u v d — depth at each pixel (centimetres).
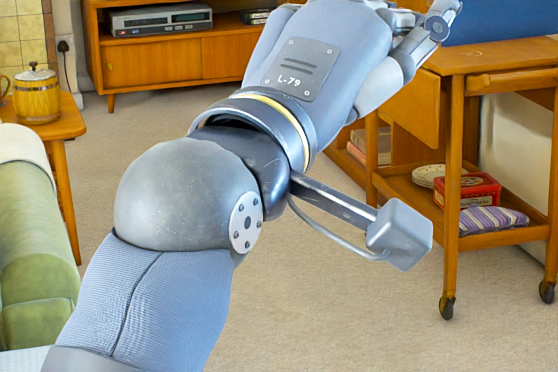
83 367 48.0
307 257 327.4
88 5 464.6
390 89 62.6
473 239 279.5
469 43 280.6
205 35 473.1
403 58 63.4
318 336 280.8
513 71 266.4
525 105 318.1
